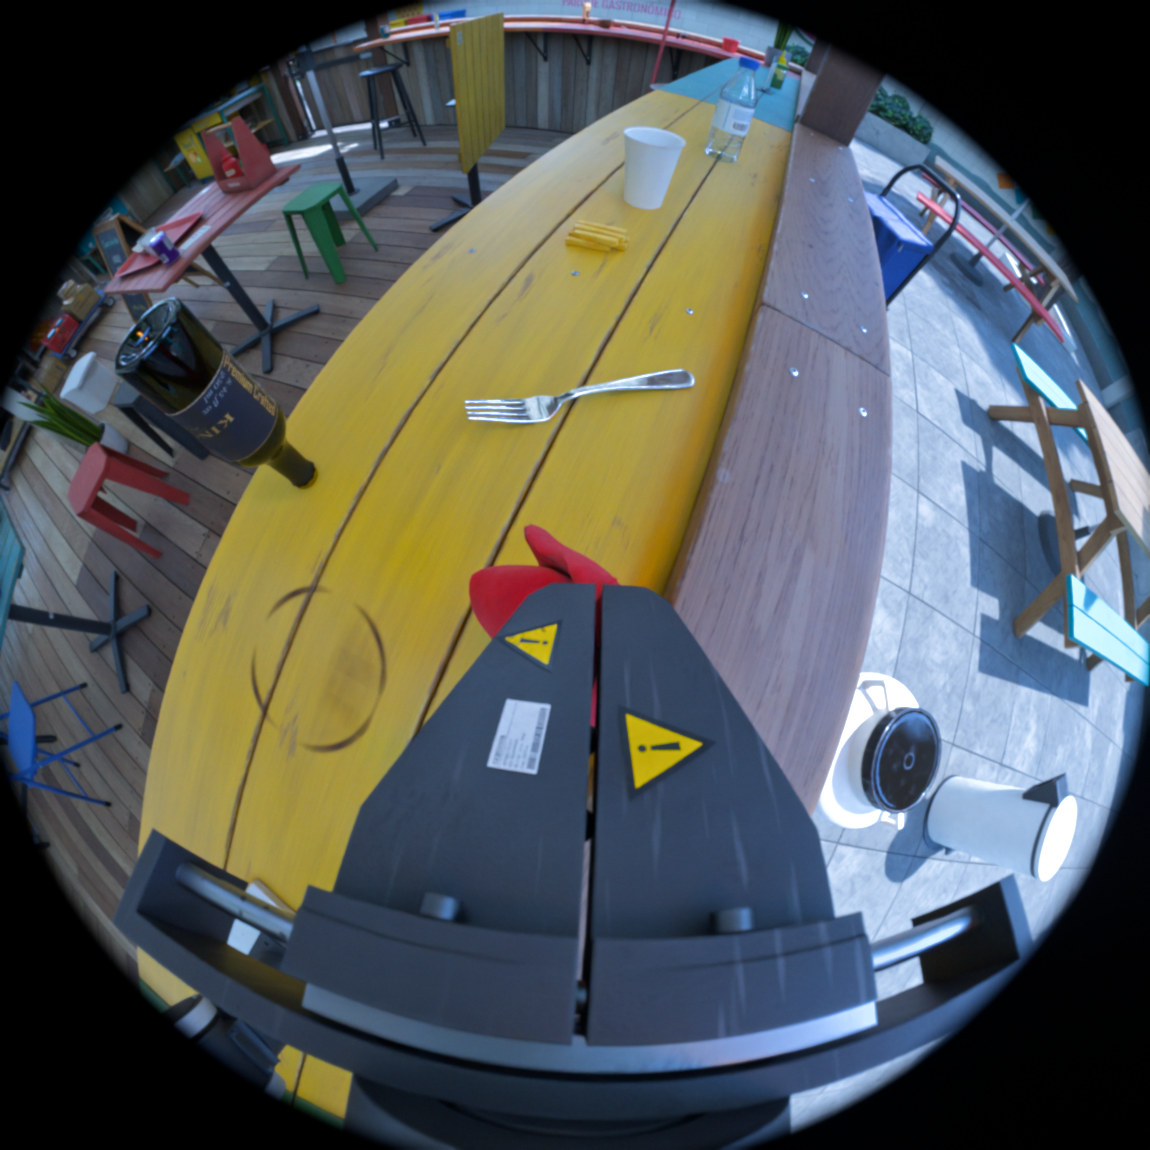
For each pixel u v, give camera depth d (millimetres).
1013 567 1383
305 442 318
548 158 438
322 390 330
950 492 1433
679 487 320
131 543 1071
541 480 316
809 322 311
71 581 1167
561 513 311
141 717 1080
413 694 279
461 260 371
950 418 1536
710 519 262
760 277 387
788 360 297
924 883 1059
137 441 1334
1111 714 1221
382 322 349
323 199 1125
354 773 264
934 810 1094
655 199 391
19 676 1007
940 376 1602
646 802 54
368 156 1903
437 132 1990
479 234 383
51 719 999
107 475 854
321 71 1380
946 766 1176
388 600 293
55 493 1258
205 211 750
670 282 373
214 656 275
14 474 1272
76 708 1039
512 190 410
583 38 1161
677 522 314
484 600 147
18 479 1265
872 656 1258
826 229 362
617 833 50
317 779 261
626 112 514
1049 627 1324
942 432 1508
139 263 698
